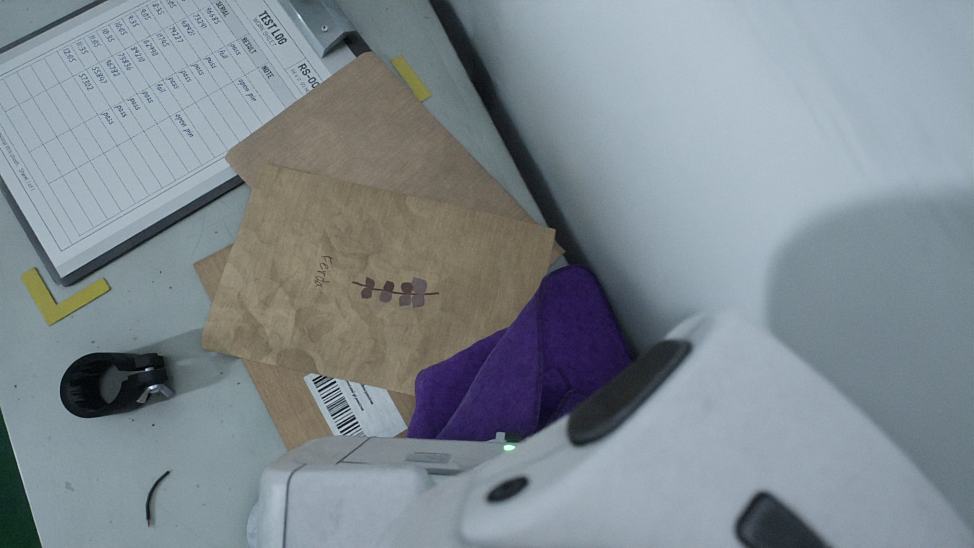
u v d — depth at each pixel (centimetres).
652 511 6.5
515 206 35.2
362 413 31.6
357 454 17.4
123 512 30.0
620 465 6.6
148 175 34.0
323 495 12.9
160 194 33.8
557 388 31.0
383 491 12.8
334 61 36.6
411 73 37.1
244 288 32.7
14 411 30.9
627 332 35.0
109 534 29.7
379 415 31.6
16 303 32.2
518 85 33.0
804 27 12.0
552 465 7.4
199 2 37.0
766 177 15.5
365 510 12.8
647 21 17.5
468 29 38.4
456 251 33.9
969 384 12.1
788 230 15.6
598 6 20.0
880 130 11.4
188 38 36.4
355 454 17.3
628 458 6.7
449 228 34.2
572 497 6.4
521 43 29.5
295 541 12.8
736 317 7.8
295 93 35.9
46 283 32.6
